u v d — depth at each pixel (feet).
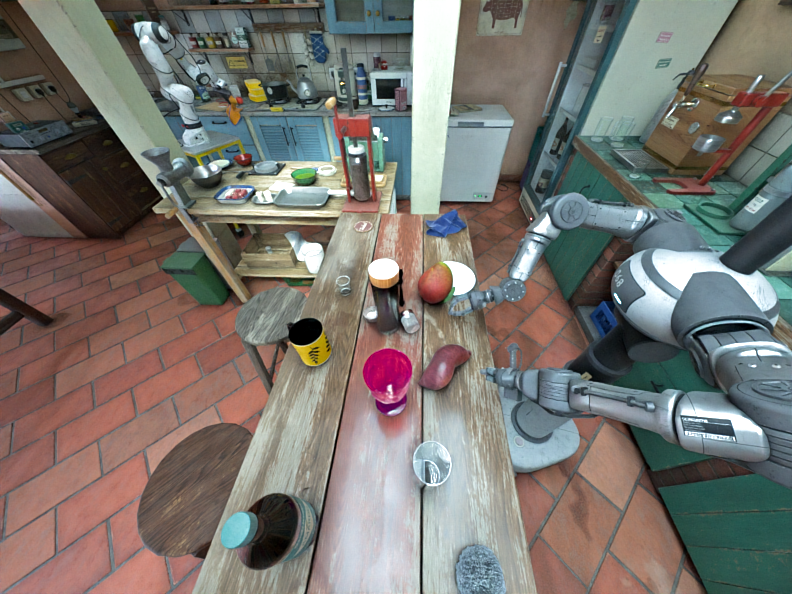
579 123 6.430
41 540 3.875
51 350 6.008
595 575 3.581
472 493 1.763
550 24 7.762
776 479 0.785
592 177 5.843
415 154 4.864
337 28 7.345
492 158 8.740
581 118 6.351
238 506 1.732
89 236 8.843
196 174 5.193
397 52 8.405
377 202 4.623
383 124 8.278
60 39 3.935
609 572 3.591
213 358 5.824
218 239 6.732
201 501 2.378
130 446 4.685
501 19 7.739
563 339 6.042
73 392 5.351
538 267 7.676
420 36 3.690
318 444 1.969
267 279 7.463
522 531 1.635
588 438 4.683
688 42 5.291
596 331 5.940
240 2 7.789
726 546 3.167
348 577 1.514
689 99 4.698
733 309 1.384
